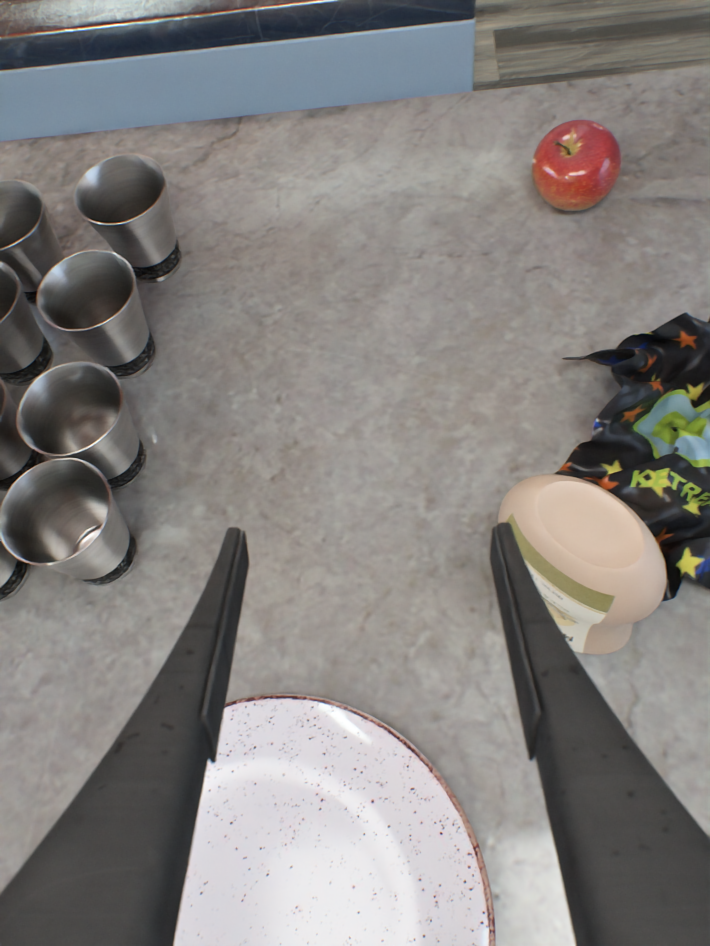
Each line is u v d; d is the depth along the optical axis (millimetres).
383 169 785
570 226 728
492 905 482
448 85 901
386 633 585
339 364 691
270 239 762
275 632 595
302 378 689
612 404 571
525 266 715
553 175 688
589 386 655
